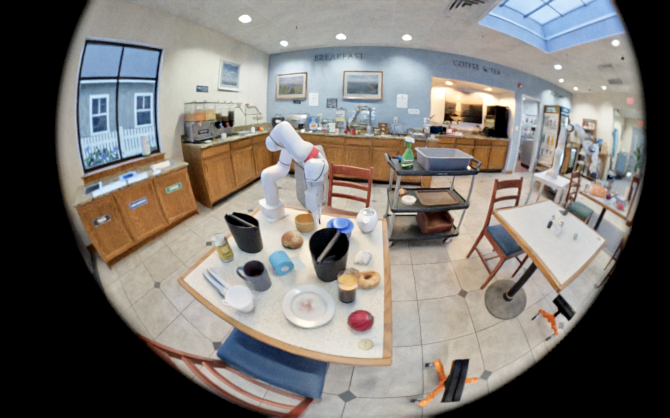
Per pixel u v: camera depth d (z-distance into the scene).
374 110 3.201
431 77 3.110
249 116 3.183
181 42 1.303
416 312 0.655
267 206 0.774
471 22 1.616
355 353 0.164
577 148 1.957
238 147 2.202
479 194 2.315
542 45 1.326
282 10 1.761
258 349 0.176
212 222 1.391
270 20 1.990
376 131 2.862
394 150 2.810
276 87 3.627
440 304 0.673
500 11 1.439
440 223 1.406
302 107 3.619
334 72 3.407
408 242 1.471
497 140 3.075
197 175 1.583
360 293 0.391
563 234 0.281
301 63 3.488
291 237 0.600
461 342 0.285
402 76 3.206
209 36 1.781
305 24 2.254
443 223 1.398
